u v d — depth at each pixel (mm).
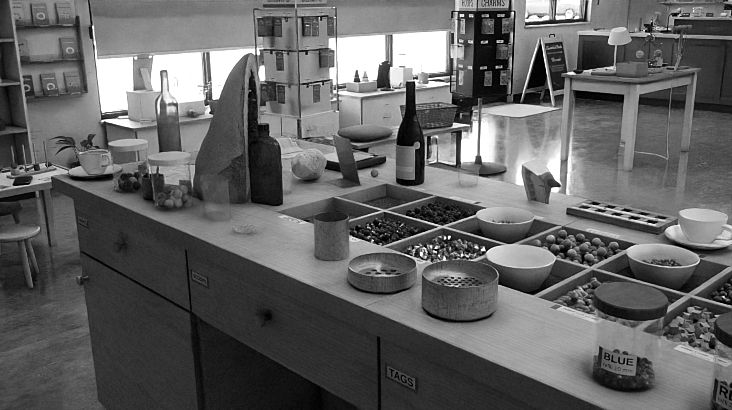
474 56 5679
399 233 1723
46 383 2816
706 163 6289
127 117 6076
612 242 1585
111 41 5973
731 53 8694
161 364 2030
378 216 1846
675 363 1078
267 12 4506
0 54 5359
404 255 1434
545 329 1192
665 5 11272
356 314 1302
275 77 4589
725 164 6245
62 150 5821
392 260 1452
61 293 3673
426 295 1245
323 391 2204
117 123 5850
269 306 1574
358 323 1303
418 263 1490
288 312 1526
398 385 1316
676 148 6904
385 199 2101
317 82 4609
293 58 4458
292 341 1536
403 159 2072
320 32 4559
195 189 1957
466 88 5903
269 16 4502
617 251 1611
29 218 4934
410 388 1291
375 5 7930
